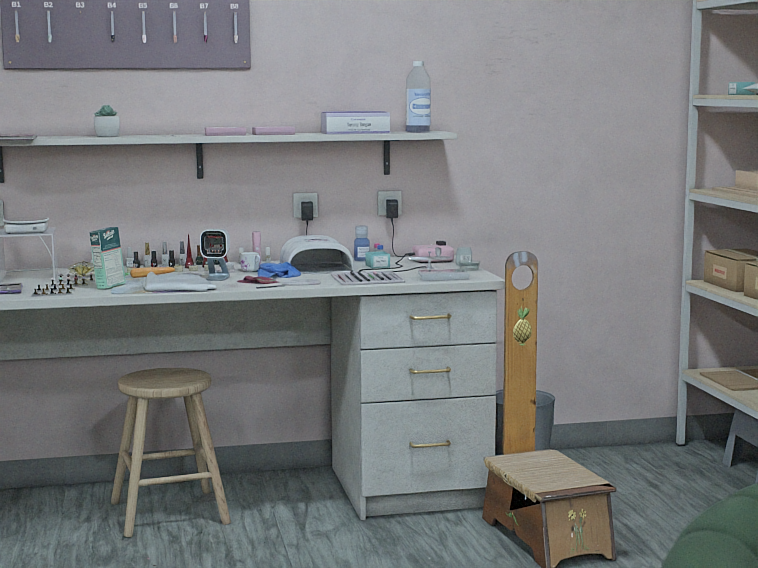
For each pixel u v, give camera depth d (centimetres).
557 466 358.3
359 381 366.3
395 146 413.7
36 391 401.9
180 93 395.8
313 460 426.1
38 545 354.8
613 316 441.0
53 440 405.8
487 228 425.4
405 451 371.1
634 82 427.9
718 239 444.7
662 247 440.6
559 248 432.3
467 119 417.4
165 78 394.0
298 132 406.0
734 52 433.9
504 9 413.8
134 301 344.1
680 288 444.8
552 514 335.5
